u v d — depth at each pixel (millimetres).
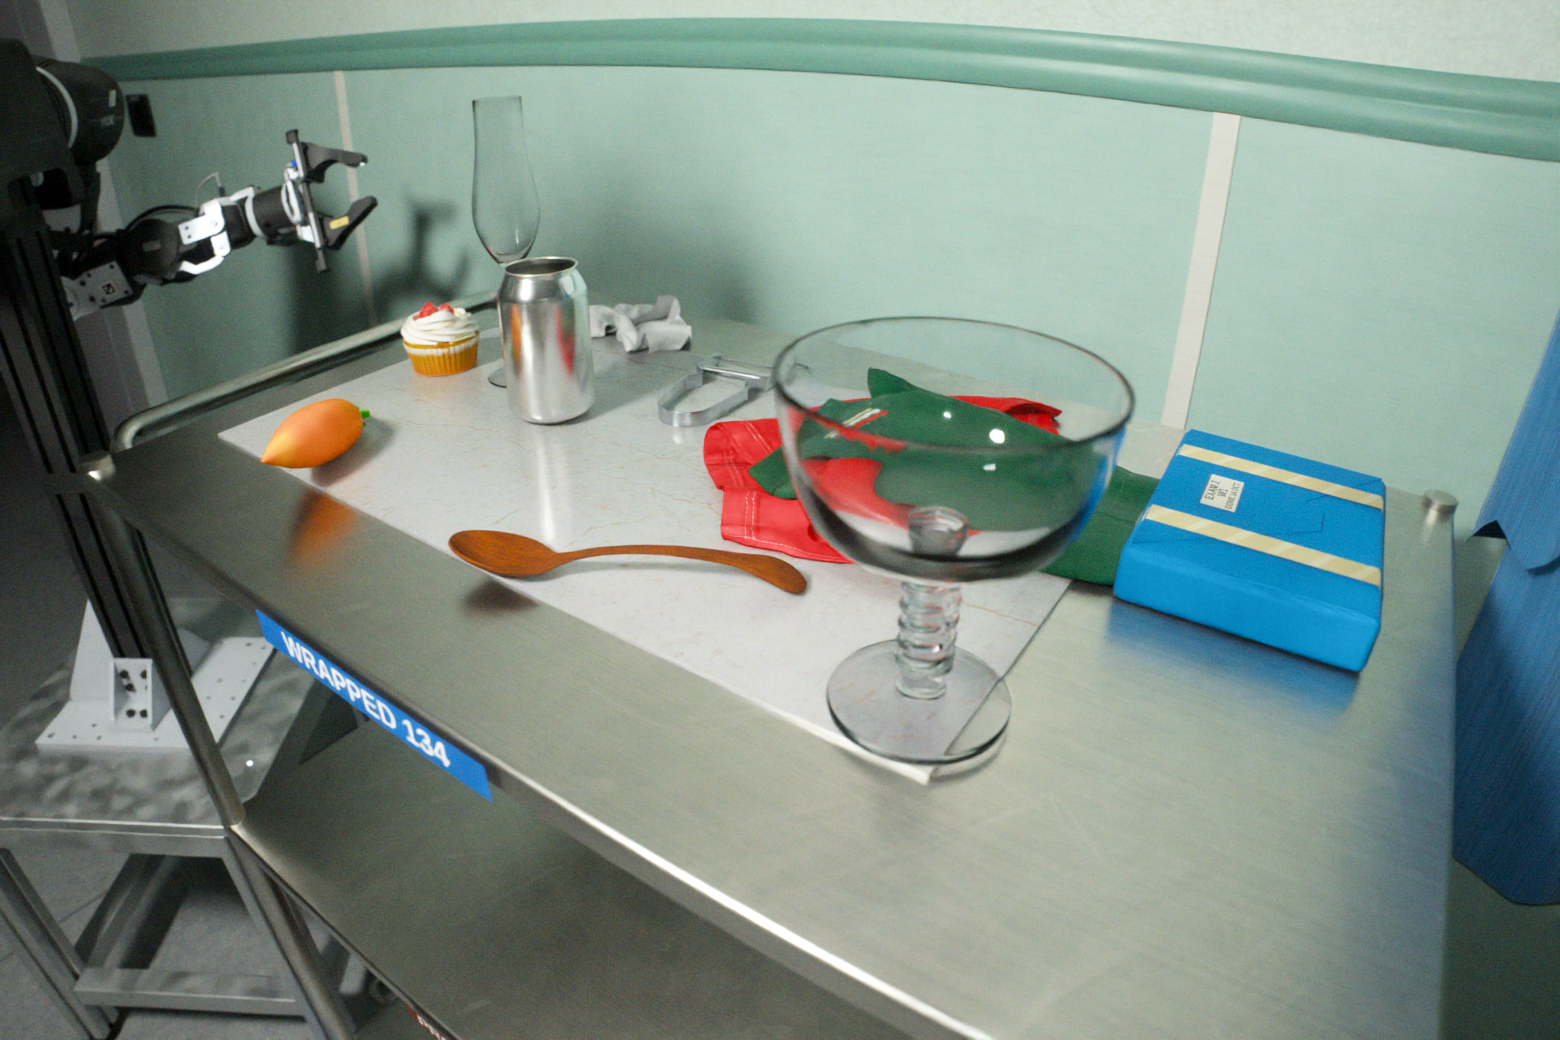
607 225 1097
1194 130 698
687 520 573
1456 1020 861
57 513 941
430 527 563
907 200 870
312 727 1137
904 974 307
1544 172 569
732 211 988
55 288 867
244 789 975
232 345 1826
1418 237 633
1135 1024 286
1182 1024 285
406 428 691
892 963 311
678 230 1040
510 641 470
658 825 367
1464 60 570
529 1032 661
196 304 1862
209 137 1568
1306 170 661
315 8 1249
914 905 333
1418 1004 284
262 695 1116
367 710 450
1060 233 799
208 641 1175
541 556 526
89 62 1740
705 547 546
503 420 703
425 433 683
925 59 793
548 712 424
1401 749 396
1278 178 676
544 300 640
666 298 873
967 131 808
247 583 510
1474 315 630
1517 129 563
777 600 500
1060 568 519
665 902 774
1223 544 491
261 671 1148
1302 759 393
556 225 1145
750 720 422
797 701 430
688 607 494
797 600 501
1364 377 697
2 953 1255
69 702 1069
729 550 544
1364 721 414
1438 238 625
